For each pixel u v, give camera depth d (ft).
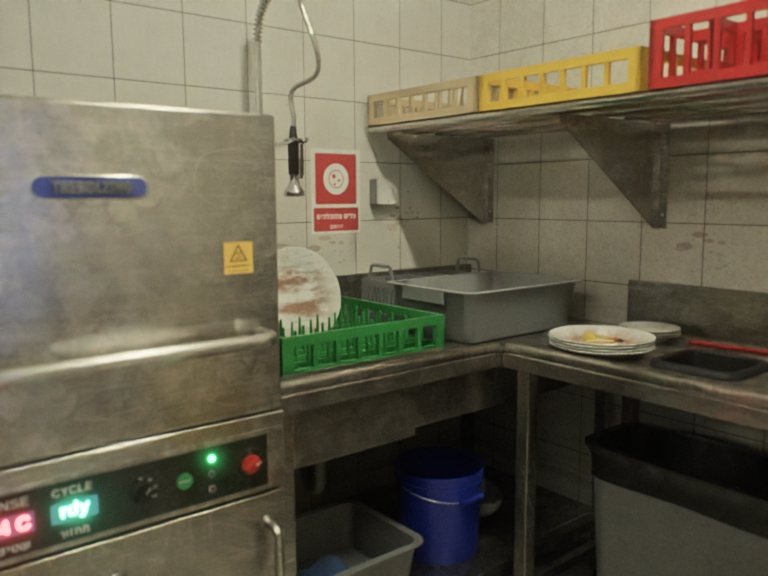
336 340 5.513
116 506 4.054
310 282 6.658
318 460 5.699
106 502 4.016
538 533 7.267
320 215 7.735
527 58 8.215
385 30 8.051
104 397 3.961
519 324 6.898
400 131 8.325
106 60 6.195
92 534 3.984
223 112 4.250
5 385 3.412
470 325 6.494
